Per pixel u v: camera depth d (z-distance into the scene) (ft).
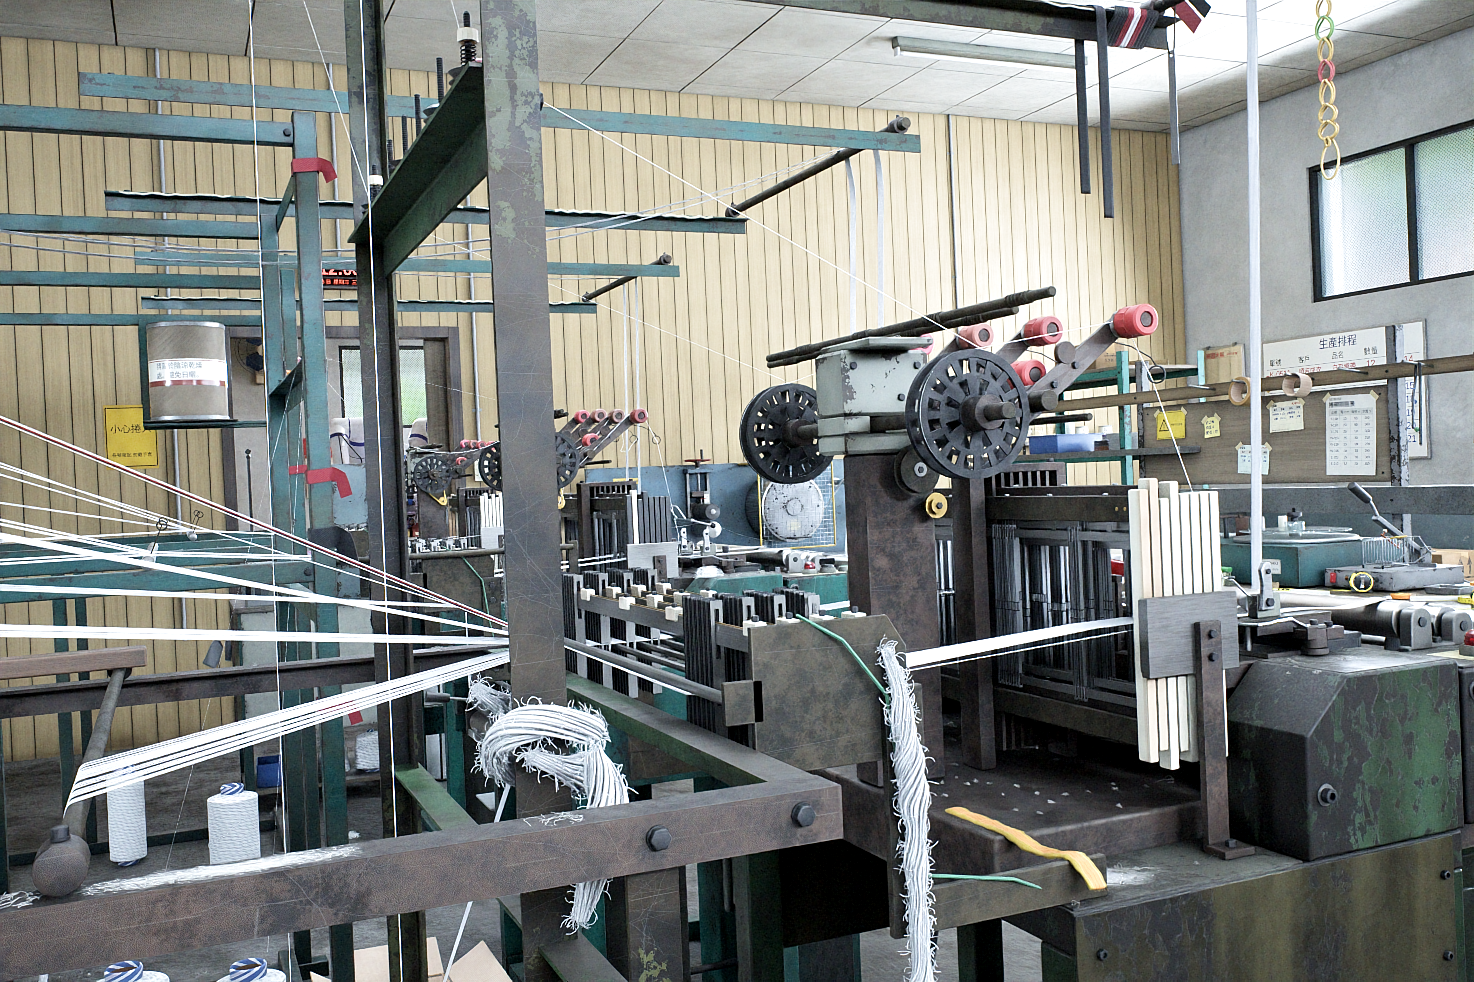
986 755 4.812
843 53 23.104
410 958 5.156
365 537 13.445
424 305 16.441
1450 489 13.175
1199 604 4.098
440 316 23.161
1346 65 25.148
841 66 23.831
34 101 20.634
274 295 10.642
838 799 2.792
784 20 21.279
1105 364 18.608
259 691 5.233
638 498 9.080
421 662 5.490
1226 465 16.036
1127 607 4.389
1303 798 3.956
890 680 3.414
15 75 20.531
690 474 24.304
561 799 3.072
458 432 23.246
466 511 14.991
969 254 27.628
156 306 15.205
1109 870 3.942
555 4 20.115
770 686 3.324
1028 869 3.610
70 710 4.962
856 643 3.425
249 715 16.295
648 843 2.614
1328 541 13.326
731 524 24.629
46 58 20.707
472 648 5.475
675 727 3.593
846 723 3.411
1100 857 3.704
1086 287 28.849
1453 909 4.187
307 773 12.904
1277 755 4.042
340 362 35.203
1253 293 6.369
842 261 26.407
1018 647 4.693
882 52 23.143
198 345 14.515
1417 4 21.850
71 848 2.230
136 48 21.229
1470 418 23.509
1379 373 13.883
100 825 16.131
